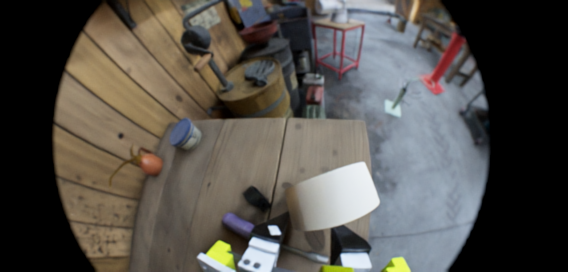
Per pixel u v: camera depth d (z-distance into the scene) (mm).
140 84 323
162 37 350
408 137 843
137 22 218
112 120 239
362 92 1242
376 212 701
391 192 720
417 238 445
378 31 1933
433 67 1023
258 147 280
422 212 521
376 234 619
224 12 666
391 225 602
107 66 181
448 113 697
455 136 575
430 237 386
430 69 1032
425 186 598
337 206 93
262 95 516
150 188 329
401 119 944
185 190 281
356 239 74
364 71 1390
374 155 910
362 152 208
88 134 158
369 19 2473
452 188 439
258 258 68
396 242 517
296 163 239
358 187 97
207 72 674
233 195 242
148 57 323
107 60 174
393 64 1308
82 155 138
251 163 266
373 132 1002
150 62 339
